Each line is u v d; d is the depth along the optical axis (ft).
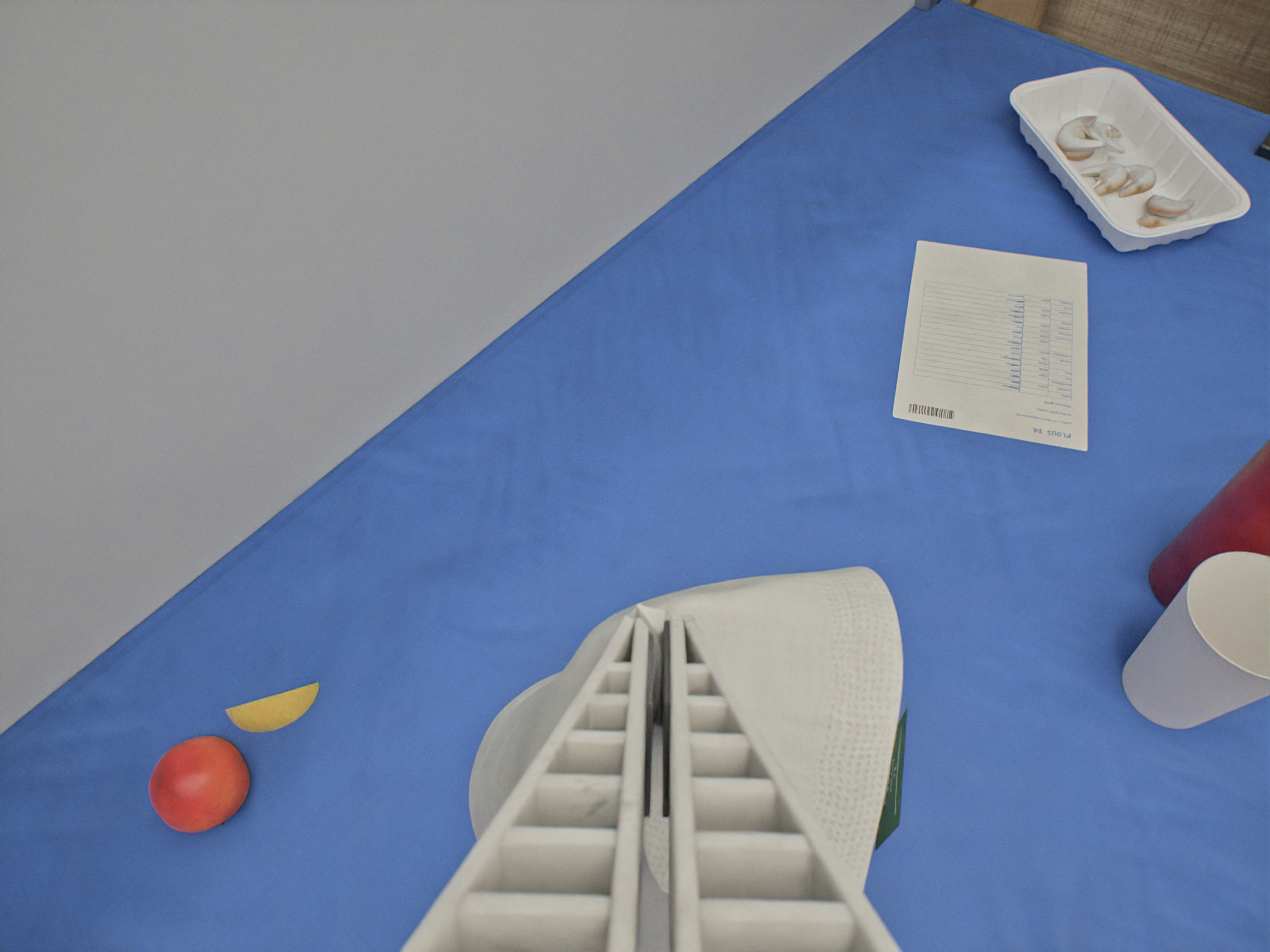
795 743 0.528
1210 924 1.637
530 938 0.259
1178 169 2.676
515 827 0.295
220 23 1.489
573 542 2.157
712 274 2.630
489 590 2.098
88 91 1.395
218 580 2.154
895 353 2.425
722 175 2.873
